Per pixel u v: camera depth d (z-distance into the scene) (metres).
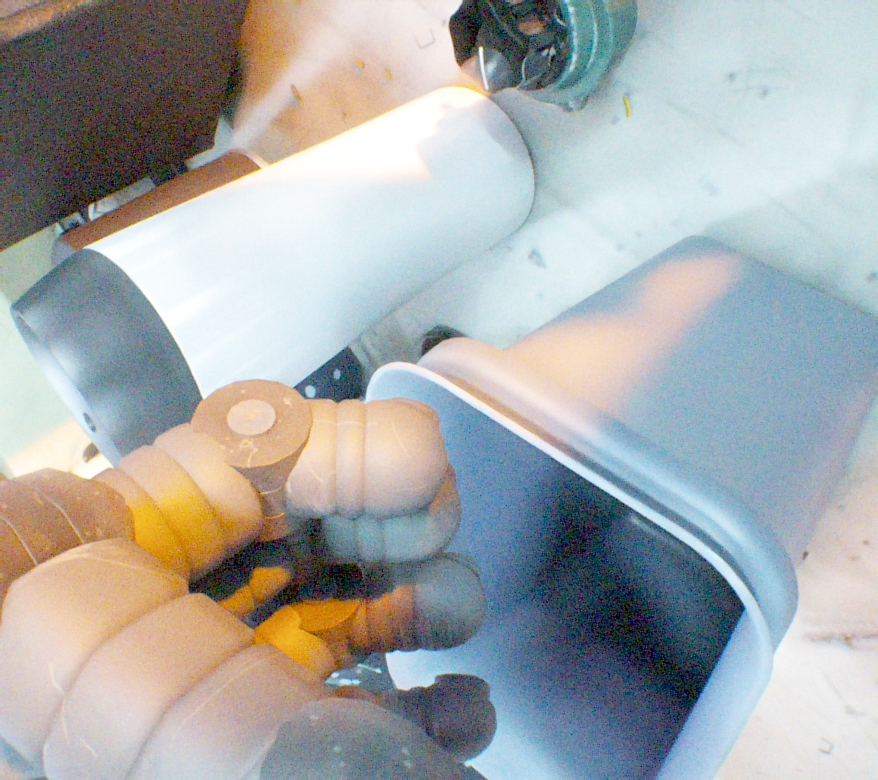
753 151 0.283
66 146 0.397
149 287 0.260
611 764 0.343
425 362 0.246
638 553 0.409
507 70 0.265
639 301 0.273
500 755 0.354
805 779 0.437
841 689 0.383
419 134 0.330
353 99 0.414
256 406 0.105
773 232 0.293
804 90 0.257
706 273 0.290
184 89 0.430
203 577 0.111
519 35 0.255
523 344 0.256
